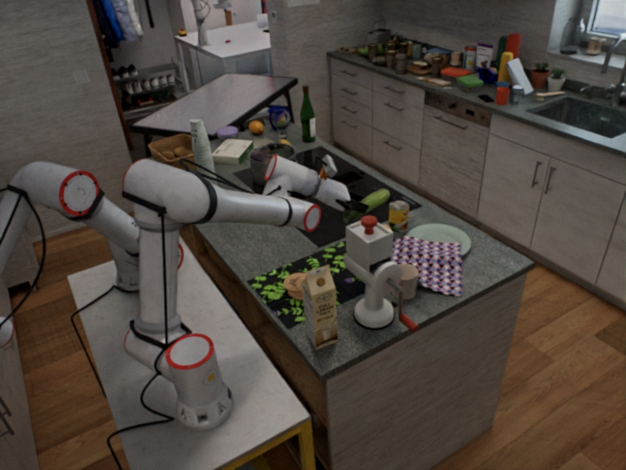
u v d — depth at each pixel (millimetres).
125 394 1385
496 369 2020
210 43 5207
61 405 2517
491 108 3051
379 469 1871
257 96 3618
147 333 1245
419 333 1584
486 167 3286
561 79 3129
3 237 1252
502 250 1842
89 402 2523
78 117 3575
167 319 1184
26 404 2369
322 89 4551
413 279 1599
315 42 4299
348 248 1490
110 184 3916
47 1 3171
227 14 5250
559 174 2839
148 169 1137
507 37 3287
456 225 1996
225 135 2753
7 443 1799
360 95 4204
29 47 3231
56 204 1254
